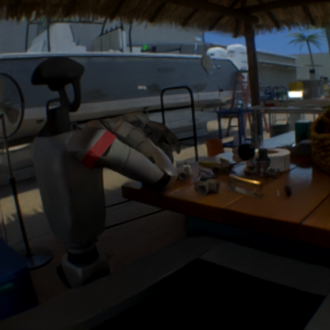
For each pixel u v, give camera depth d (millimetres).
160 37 24010
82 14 3674
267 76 17419
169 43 15067
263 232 679
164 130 1122
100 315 516
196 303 778
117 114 6419
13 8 2954
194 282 766
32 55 4516
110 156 703
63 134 732
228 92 8297
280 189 831
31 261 2368
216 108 8753
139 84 6176
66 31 6026
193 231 882
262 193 816
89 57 5282
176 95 6953
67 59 755
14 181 2316
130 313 628
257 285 581
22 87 4535
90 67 5338
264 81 17178
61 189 741
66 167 724
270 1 4826
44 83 769
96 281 617
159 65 6447
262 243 722
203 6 4115
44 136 762
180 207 854
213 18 5278
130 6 4065
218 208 759
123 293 570
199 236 791
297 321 580
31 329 458
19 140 7358
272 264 614
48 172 761
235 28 5850
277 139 1641
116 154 710
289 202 728
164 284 623
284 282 544
